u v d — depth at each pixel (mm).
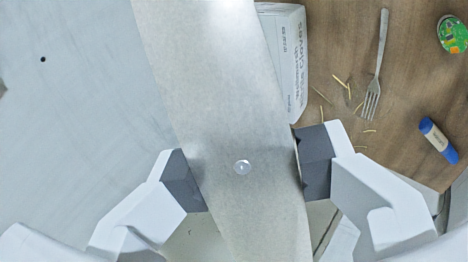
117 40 272
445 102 220
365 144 396
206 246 420
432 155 285
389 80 281
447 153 234
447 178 275
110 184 348
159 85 56
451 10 139
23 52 165
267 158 59
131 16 273
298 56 328
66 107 243
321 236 391
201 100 56
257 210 66
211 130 59
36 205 227
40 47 183
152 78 350
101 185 332
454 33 145
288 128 56
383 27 233
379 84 299
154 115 383
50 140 234
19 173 197
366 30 259
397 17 211
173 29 51
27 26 156
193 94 56
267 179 62
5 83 155
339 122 58
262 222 68
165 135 423
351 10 255
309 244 69
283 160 59
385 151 368
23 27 151
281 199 63
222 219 69
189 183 62
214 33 50
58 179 258
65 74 227
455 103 205
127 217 53
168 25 51
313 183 55
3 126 165
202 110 57
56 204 260
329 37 310
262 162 60
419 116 272
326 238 387
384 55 263
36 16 161
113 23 256
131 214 54
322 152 52
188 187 62
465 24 131
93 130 292
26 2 140
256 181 62
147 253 51
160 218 62
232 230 71
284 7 296
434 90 227
